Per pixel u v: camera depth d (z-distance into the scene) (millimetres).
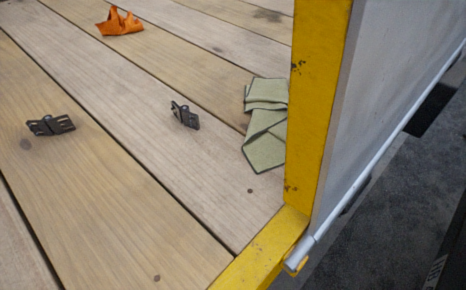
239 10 1014
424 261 1220
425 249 1257
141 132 554
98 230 405
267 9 1024
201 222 425
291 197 369
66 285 352
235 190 453
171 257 376
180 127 563
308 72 236
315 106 251
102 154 512
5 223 414
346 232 1319
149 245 388
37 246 395
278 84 647
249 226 407
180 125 568
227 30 889
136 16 993
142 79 692
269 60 750
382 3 195
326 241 1289
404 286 1148
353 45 195
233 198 442
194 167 488
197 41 836
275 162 493
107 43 835
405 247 1265
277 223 409
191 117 542
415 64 394
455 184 1509
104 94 648
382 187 1500
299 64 238
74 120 581
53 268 391
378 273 1186
